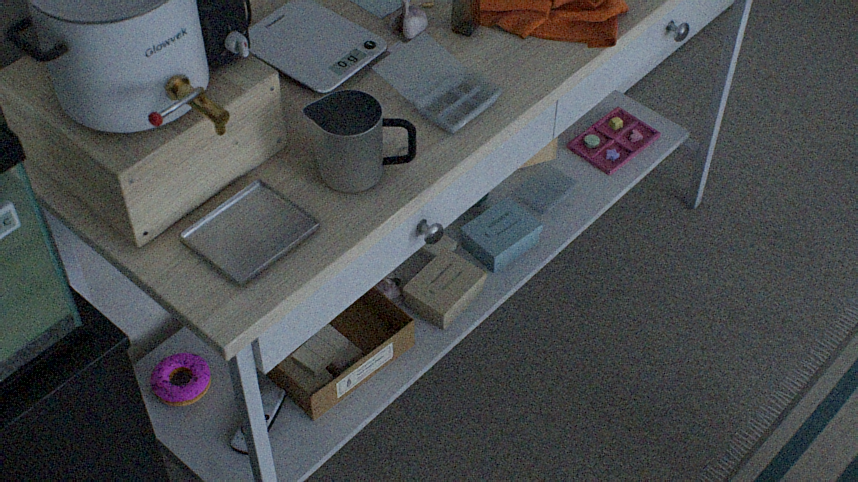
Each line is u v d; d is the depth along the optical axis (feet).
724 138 9.077
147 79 4.543
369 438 7.273
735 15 7.281
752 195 8.674
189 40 4.614
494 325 7.861
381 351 6.748
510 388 7.526
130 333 6.938
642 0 6.064
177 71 4.621
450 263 7.197
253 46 5.707
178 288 4.778
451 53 5.773
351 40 5.742
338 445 6.562
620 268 8.198
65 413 4.744
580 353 7.712
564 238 7.581
